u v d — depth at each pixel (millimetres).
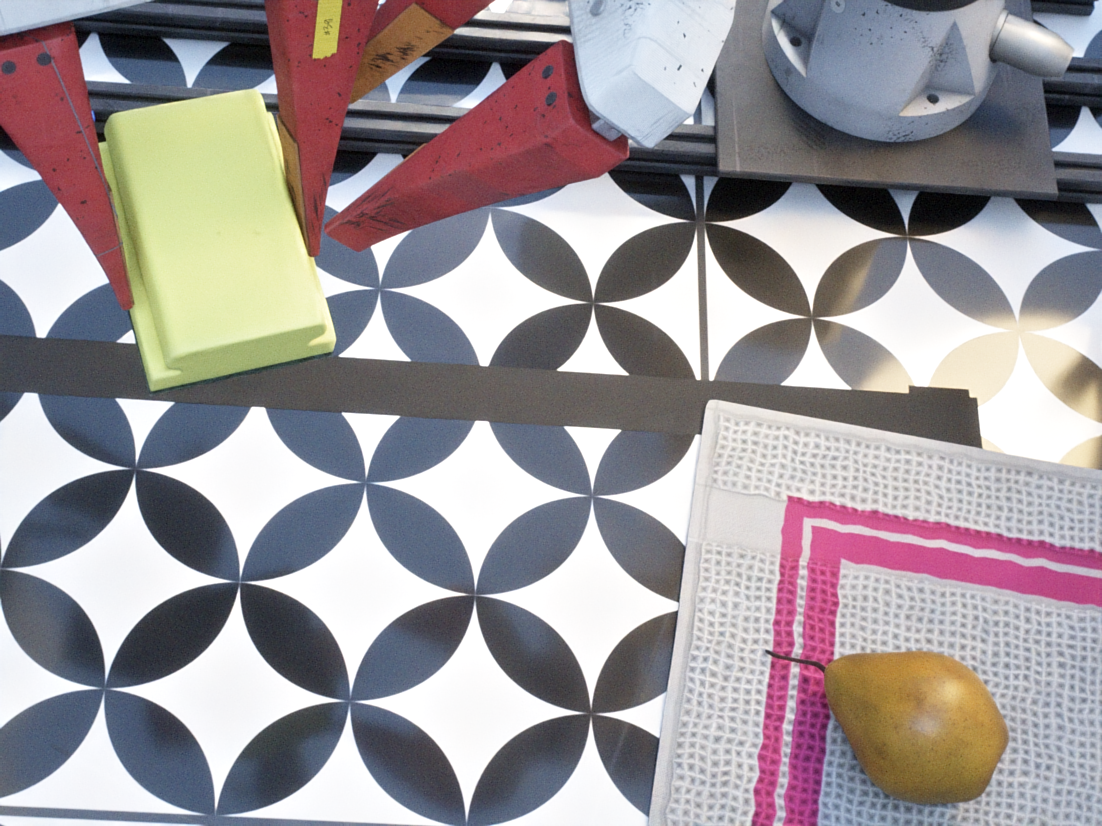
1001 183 968
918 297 960
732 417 912
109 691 819
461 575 861
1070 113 1029
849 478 901
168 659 829
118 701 817
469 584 860
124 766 804
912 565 881
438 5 652
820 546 882
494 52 1003
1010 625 870
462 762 818
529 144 568
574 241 958
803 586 871
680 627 855
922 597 873
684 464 900
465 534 872
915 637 863
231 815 797
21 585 840
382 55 668
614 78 546
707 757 826
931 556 884
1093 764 840
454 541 869
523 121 572
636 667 847
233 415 891
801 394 925
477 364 917
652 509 887
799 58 968
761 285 955
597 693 839
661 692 842
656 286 949
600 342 930
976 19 929
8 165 950
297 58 624
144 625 836
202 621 839
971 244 980
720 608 862
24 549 848
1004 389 937
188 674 826
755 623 859
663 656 851
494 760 820
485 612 853
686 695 839
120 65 987
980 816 823
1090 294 971
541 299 939
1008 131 985
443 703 830
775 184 987
